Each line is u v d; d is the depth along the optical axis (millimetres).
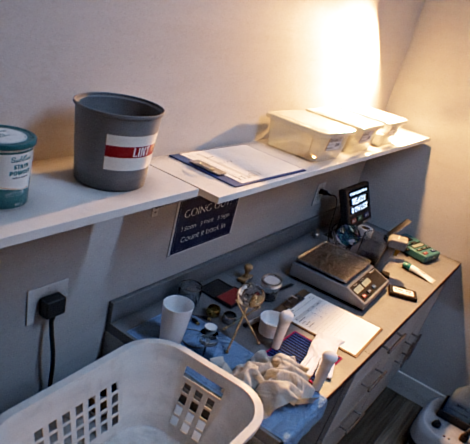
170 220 1552
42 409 1001
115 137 949
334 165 1638
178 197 1078
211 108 1452
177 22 1202
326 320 1766
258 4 1395
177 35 1221
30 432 991
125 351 1168
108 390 1158
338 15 1744
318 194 2324
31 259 1197
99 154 968
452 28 2221
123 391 1206
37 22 936
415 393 2759
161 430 1270
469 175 2338
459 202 2394
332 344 1633
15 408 956
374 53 2103
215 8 1276
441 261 2424
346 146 1810
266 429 1273
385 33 2097
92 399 1237
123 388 1203
